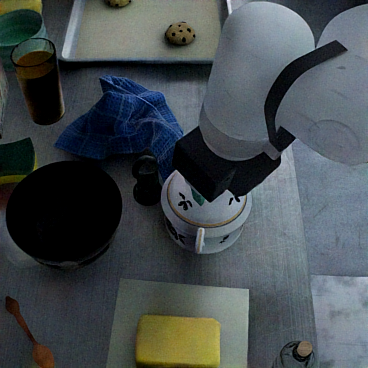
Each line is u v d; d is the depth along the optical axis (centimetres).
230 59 36.6
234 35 35.8
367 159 36.0
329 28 39.9
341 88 34.0
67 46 90.6
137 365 54.8
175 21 96.9
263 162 48.3
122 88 83.3
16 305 60.7
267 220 70.2
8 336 58.7
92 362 57.3
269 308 62.2
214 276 64.8
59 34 94.5
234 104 39.8
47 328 59.6
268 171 49.2
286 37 35.8
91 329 59.9
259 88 36.7
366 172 190.3
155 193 70.9
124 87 83.9
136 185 71.8
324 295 74.9
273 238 68.4
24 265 64.8
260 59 35.1
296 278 64.8
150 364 53.8
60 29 95.5
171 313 61.5
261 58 35.1
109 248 66.8
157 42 92.7
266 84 36.2
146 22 96.5
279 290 63.7
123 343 58.9
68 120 80.7
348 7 259.8
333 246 170.1
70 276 64.1
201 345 55.0
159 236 68.2
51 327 59.8
